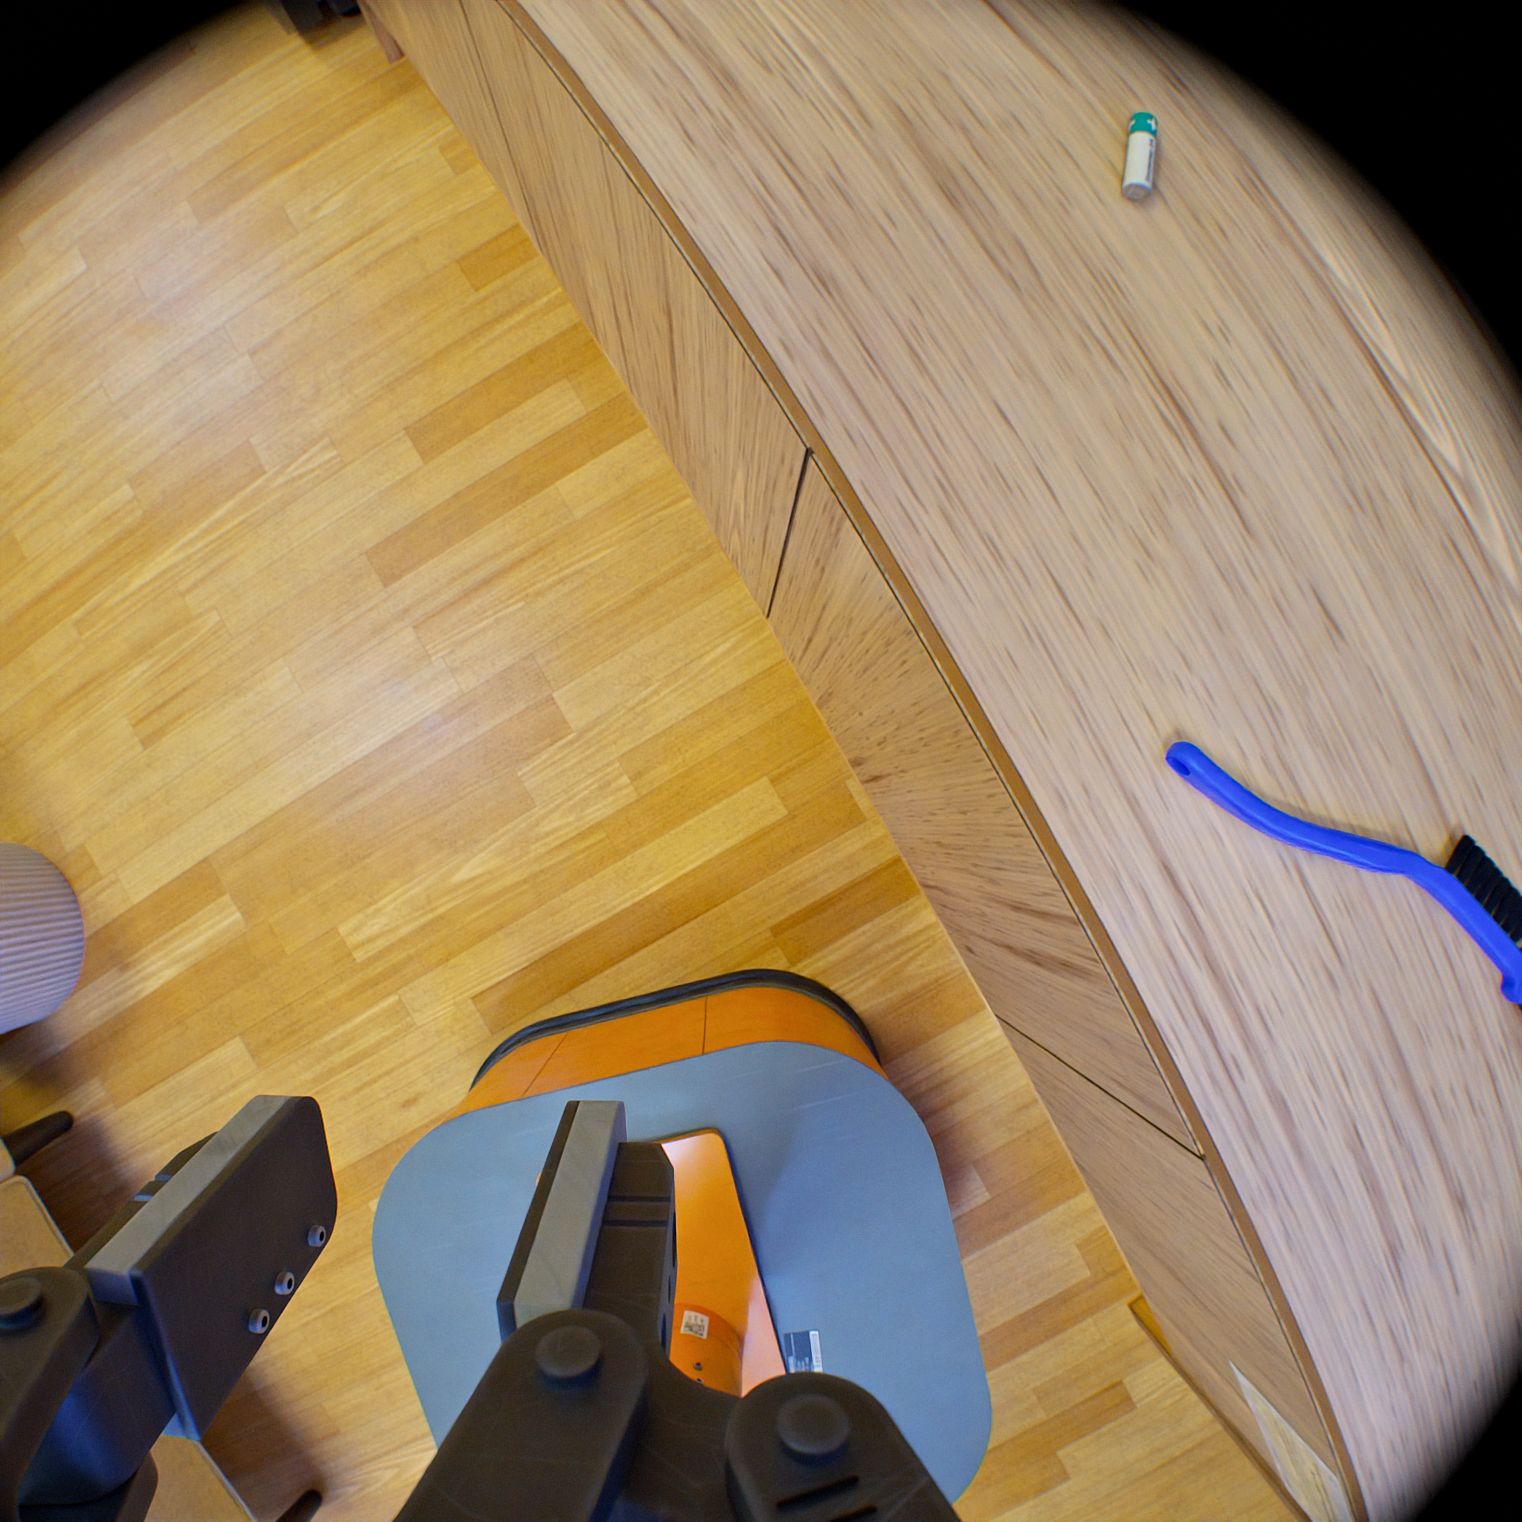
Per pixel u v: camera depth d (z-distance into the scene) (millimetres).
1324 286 375
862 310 388
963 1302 655
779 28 380
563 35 385
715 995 882
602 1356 64
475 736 946
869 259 386
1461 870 381
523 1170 665
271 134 913
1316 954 396
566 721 940
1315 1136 402
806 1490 52
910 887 934
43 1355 61
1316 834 378
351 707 951
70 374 942
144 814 970
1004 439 389
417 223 913
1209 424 383
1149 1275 758
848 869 936
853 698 654
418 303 919
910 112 380
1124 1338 954
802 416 401
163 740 963
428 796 953
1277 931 397
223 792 963
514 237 910
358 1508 1013
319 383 930
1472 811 388
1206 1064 402
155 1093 990
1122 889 399
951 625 396
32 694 968
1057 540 391
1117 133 375
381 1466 1007
